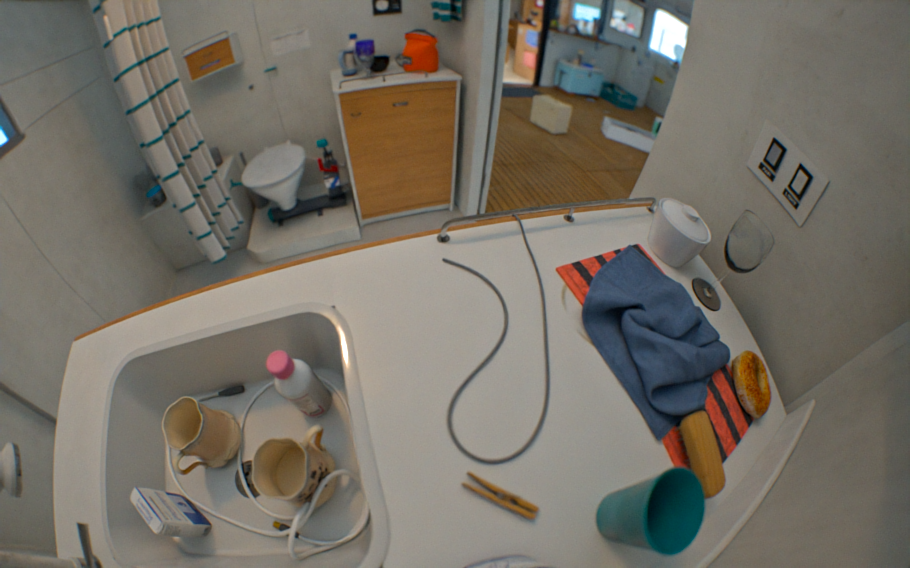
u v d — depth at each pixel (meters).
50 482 0.390
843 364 0.119
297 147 1.412
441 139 1.373
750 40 0.118
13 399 0.327
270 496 0.262
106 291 0.962
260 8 0.867
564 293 0.358
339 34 1.129
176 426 0.316
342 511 0.331
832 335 0.144
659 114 3.513
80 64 0.447
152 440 0.338
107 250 0.977
